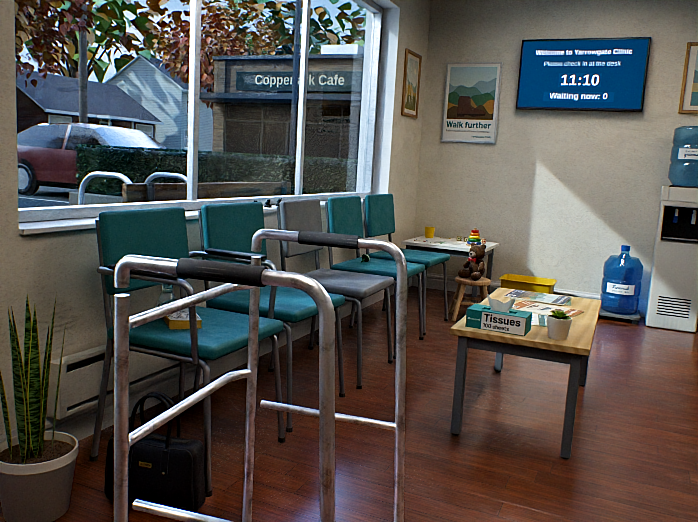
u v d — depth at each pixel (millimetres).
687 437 2651
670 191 4424
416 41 5094
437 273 5539
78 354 2234
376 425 1588
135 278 1977
